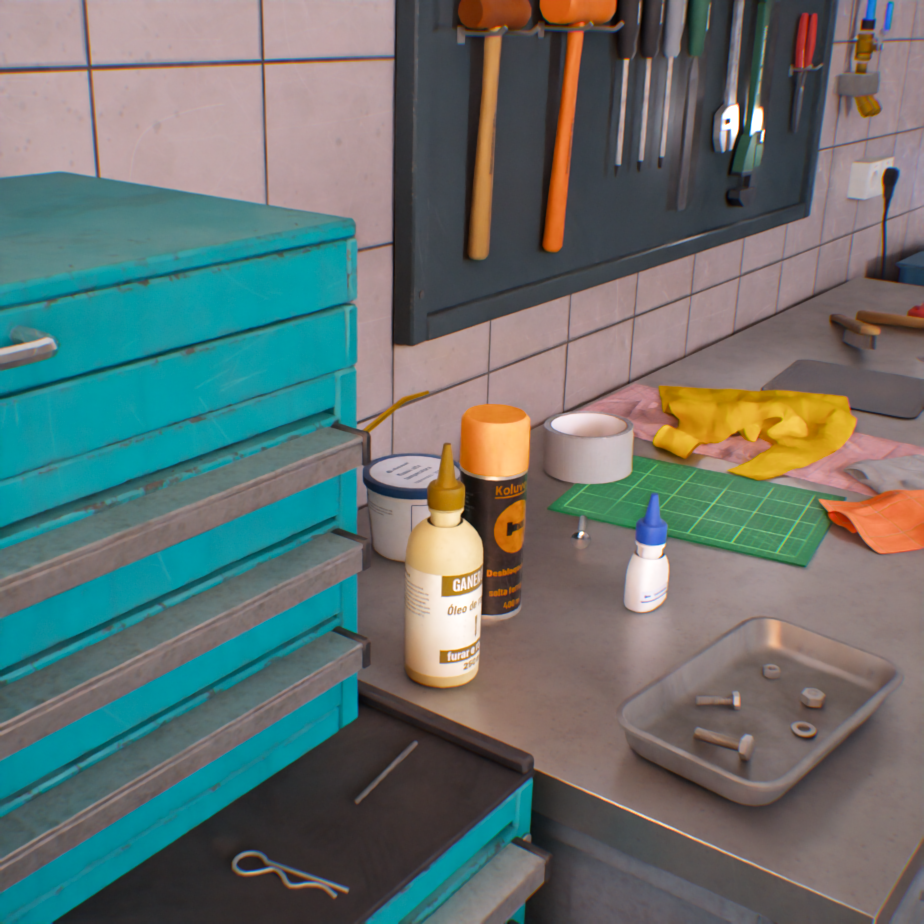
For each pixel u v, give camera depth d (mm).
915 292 2556
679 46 1709
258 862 745
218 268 674
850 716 1002
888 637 1152
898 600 1224
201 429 692
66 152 994
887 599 1226
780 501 1453
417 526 1022
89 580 608
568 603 1199
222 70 1107
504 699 1032
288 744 830
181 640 673
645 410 1765
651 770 942
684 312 2043
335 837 769
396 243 1363
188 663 724
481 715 1008
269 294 711
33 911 676
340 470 750
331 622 833
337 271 755
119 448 646
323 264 742
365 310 1356
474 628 1035
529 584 1235
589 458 1475
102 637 663
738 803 906
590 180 1656
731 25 1891
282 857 750
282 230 716
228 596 714
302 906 710
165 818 749
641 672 1079
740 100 1984
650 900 1009
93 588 650
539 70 1493
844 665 1060
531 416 1711
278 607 733
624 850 910
